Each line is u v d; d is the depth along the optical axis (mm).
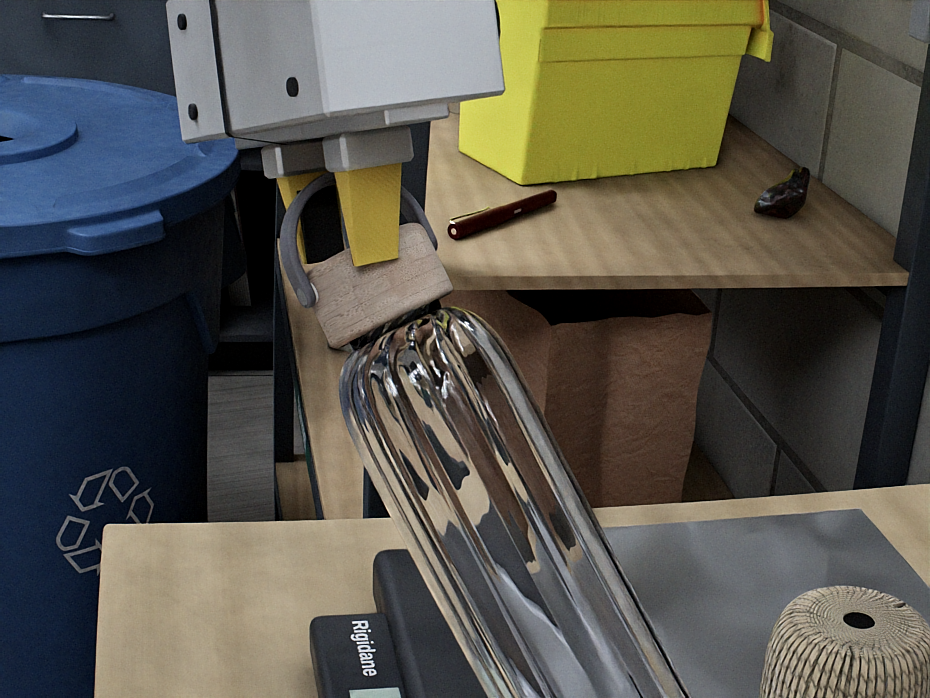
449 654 659
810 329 1469
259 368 3012
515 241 1138
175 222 1508
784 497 951
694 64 1366
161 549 767
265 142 488
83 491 1515
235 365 2989
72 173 1514
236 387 2914
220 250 1706
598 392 1210
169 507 1660
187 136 493
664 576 744
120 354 1515
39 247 1360
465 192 1244
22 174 1484
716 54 1378
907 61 1283
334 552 800
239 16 439
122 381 1527
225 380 2937
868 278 1182
